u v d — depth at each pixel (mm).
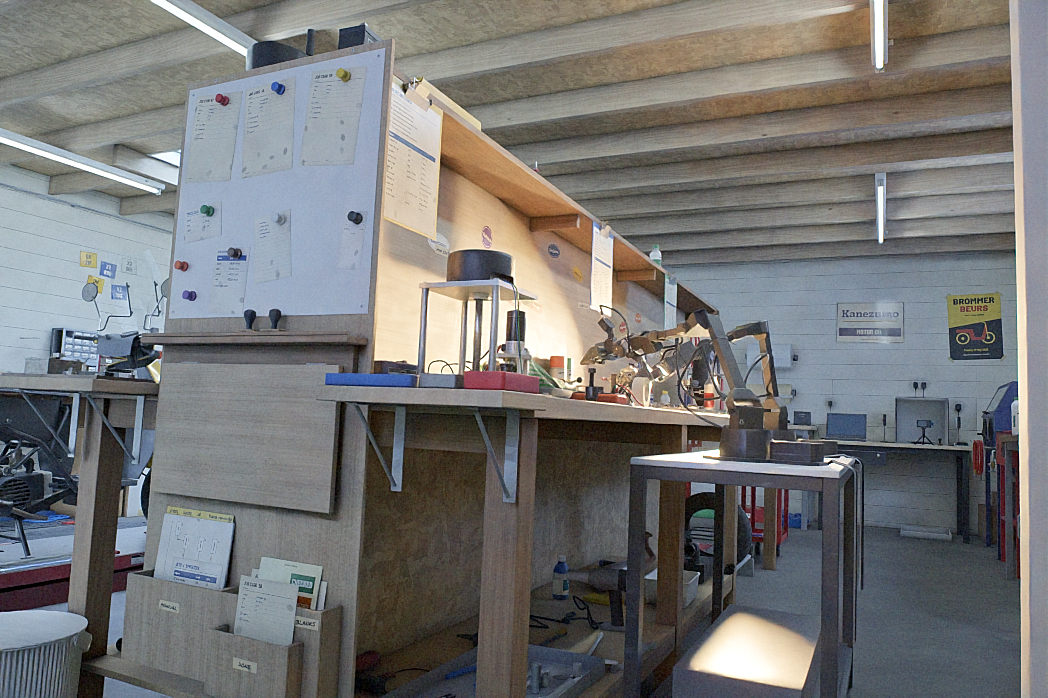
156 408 1784
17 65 3830
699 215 5999
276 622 1411
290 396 1493
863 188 4917
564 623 2346
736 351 7551
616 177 5026
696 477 1754
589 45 3165
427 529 2149
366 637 1894
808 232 6207
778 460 1828
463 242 2334
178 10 2854
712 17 2943
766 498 4589
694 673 1849
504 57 3343
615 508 3660
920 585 4251
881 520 6827
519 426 1350
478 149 2088
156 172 5228
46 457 3384
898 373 6893
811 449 1796
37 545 3405
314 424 1459
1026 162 691
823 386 7162
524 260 2731
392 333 1996
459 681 1783
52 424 3224
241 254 1637
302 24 3062
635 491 1812
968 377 6644
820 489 1635
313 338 1445
